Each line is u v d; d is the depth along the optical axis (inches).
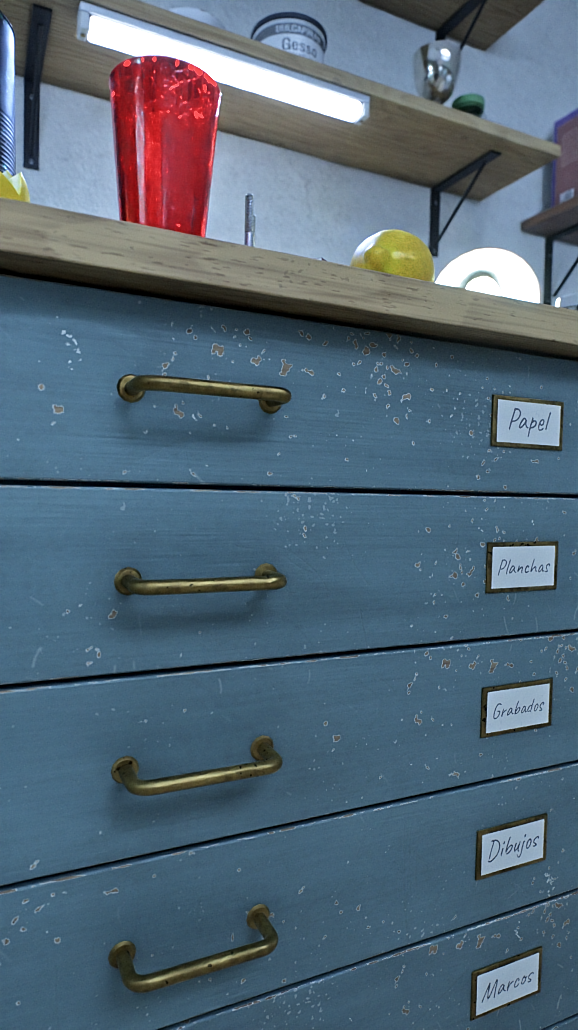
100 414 16.55
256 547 18.55
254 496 18.46
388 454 20.33
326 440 19.37
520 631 23.03
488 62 55.88
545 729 23.76
